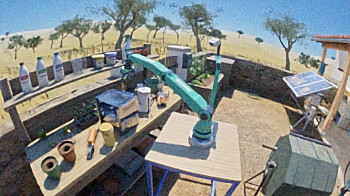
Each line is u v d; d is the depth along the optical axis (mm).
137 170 1309
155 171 1632
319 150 653
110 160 847
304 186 560
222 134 1053
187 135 1026
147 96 1187
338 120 2586
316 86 2149
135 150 1499
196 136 933
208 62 4100
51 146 708
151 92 1602
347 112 2168
